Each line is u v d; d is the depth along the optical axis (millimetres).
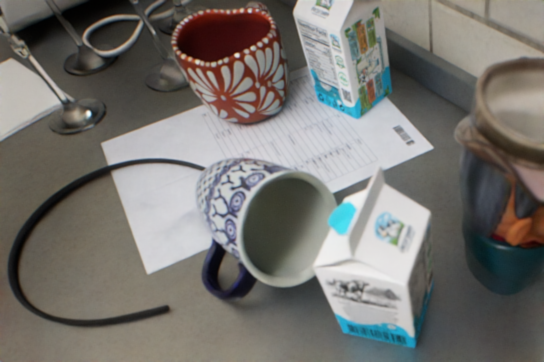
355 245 227
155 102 467
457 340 314
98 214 393
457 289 335
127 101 471
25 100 476
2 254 376
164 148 430
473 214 277
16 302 351
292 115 444
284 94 431
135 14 557
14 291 350
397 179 394
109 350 326
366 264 230
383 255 237
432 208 375
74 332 335
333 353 315
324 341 320
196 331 329
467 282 338
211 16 417
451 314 325
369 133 425
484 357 307
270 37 389
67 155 433
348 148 417
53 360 324
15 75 498
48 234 384
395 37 448
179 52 382
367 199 229
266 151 421
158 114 457
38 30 550
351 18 364
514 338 313
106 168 415
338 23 360
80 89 485
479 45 390
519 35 355
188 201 394
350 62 387
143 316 337
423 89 454
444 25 405
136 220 386
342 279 251
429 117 432
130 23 547
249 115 421
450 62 429
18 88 487
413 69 451
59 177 419
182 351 322
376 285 247
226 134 436
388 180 394
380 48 407
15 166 430
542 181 219
